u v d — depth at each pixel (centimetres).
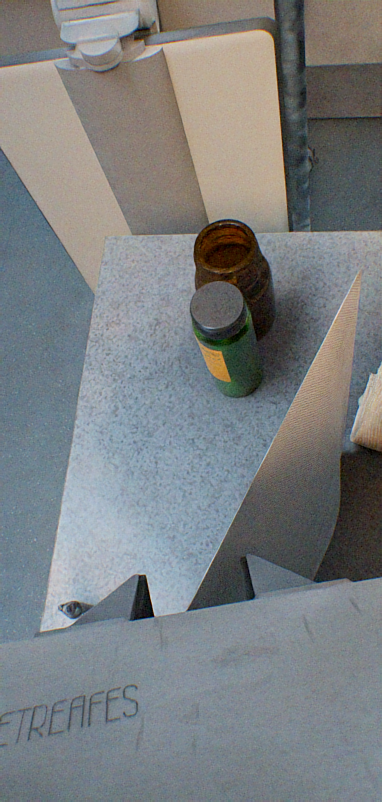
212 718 11.7
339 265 46.5
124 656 14.1
